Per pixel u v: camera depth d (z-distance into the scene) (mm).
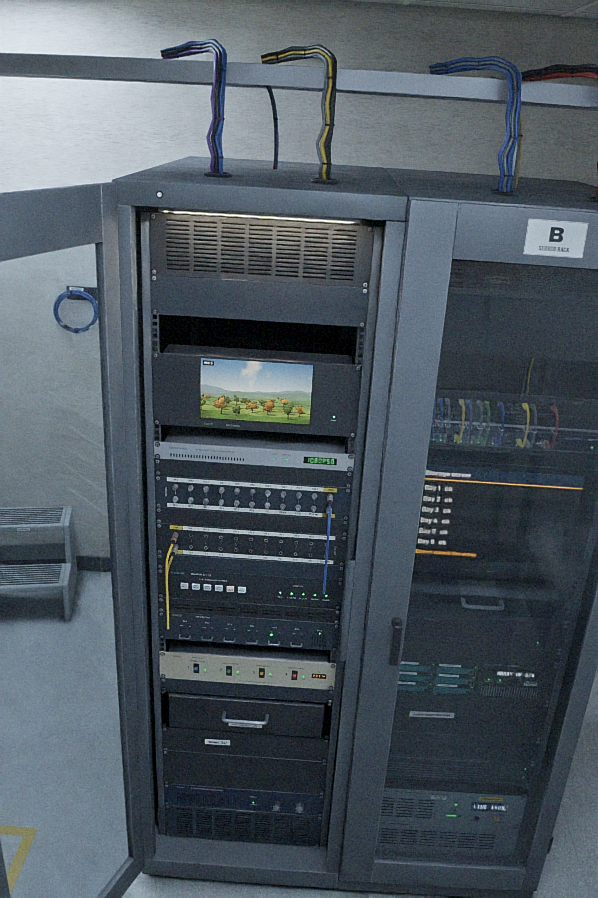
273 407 1849
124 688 1993
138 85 3075
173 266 1724
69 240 1461
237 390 1836
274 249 1702
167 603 1923
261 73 1753
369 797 2175
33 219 1364
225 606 2070
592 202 1718
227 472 1916
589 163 3127
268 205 1584
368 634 1957
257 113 3101
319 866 2357
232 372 1819
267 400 1843
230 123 3120
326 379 1814
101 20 2985
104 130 3146
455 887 2345
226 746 2262
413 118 3088
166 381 1829
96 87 3082
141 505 1889
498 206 1545
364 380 1814
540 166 3140
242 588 2040
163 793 2351
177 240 1701
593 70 1734
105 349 1641
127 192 1583
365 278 1719
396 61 3008
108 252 1574
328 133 1695
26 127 3150
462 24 2948
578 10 2734
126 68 1758
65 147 3176
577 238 1562
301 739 2241
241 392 1837
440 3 2834
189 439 1917
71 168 3208
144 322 1779
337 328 2610
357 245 1692
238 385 1831
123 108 3110
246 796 2338
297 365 1806
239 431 1982
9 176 3228
